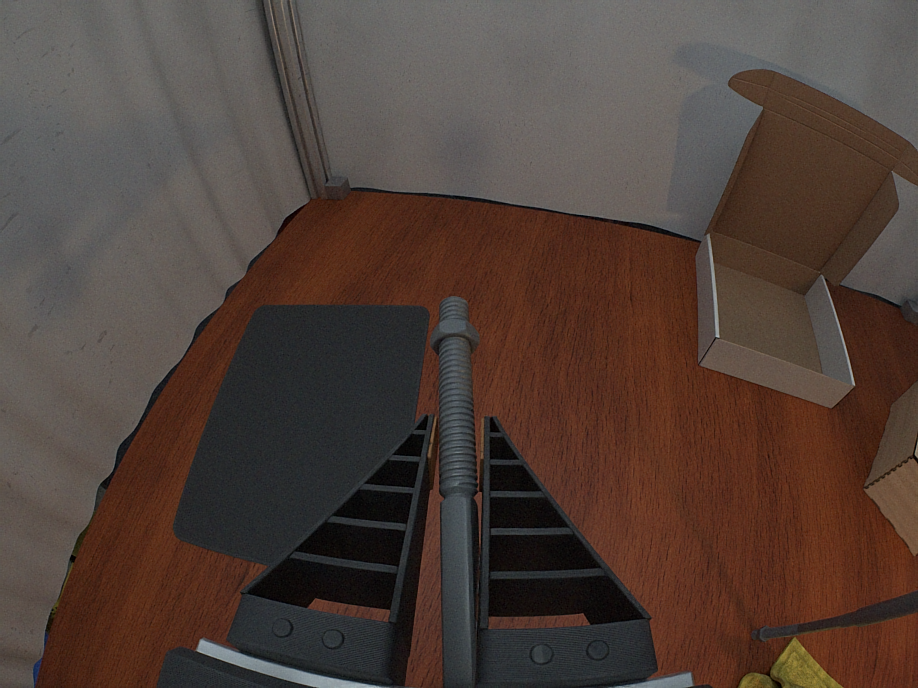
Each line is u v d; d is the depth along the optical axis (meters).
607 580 0.079
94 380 0.389
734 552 0.343
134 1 0.271
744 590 0.314
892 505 0.303
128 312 0.433
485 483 0.107
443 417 0.132
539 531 0.092
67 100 0.256
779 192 0.466
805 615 0.275
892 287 0.549
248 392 0.500
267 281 0.642
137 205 0.411
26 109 0.205
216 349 0.553
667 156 0.589
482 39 0.522
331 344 0.546
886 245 0.492
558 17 0.462
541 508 0.105
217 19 0.419
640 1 0.403
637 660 0.058
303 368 0.522
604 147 0.608
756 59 0.396
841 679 0.206
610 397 0.481
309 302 0.604
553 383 0.498
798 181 0.432
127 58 0.308
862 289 0.588
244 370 0.523
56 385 0.333
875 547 0.296
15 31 0.146
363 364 0.523
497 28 0.501
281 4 0.472
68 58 0.229
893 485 0.301
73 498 0.348
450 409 0.132
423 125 0.669
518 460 0.115
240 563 0.362
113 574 0.330
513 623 0.327
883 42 0.252
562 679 0.057
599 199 0.690
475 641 0.087
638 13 0.418
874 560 0.286
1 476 0.238
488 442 0.123
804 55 0.354
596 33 0.463
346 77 0.623
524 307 0.579
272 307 0.598
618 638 0.063
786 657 0.248
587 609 0.089
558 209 0.729
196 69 0.420
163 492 0.408
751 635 0.278
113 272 0.393
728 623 0.295
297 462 0.438
